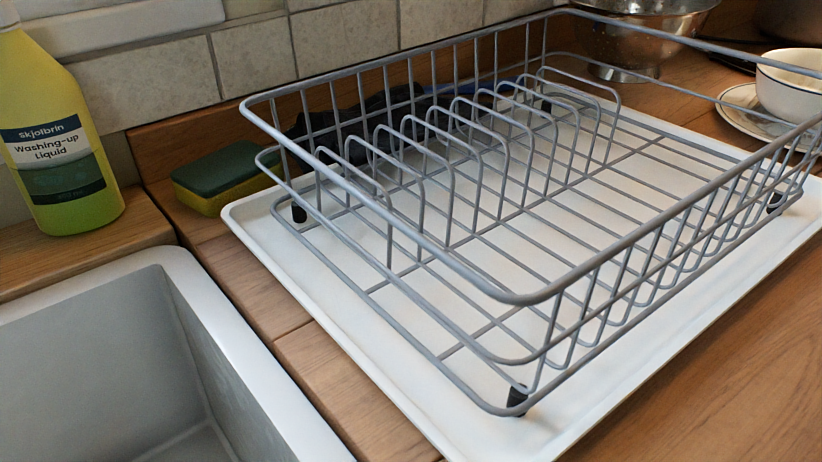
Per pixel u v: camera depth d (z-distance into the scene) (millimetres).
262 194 554
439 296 460
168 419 621
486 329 402
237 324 460
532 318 438
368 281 476
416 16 742
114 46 545
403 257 500
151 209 579
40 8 487
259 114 657
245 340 446
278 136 419
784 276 476
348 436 367
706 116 721
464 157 641
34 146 489
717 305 420
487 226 500
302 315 451
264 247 516
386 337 425
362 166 581
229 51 611
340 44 691
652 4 864
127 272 515
